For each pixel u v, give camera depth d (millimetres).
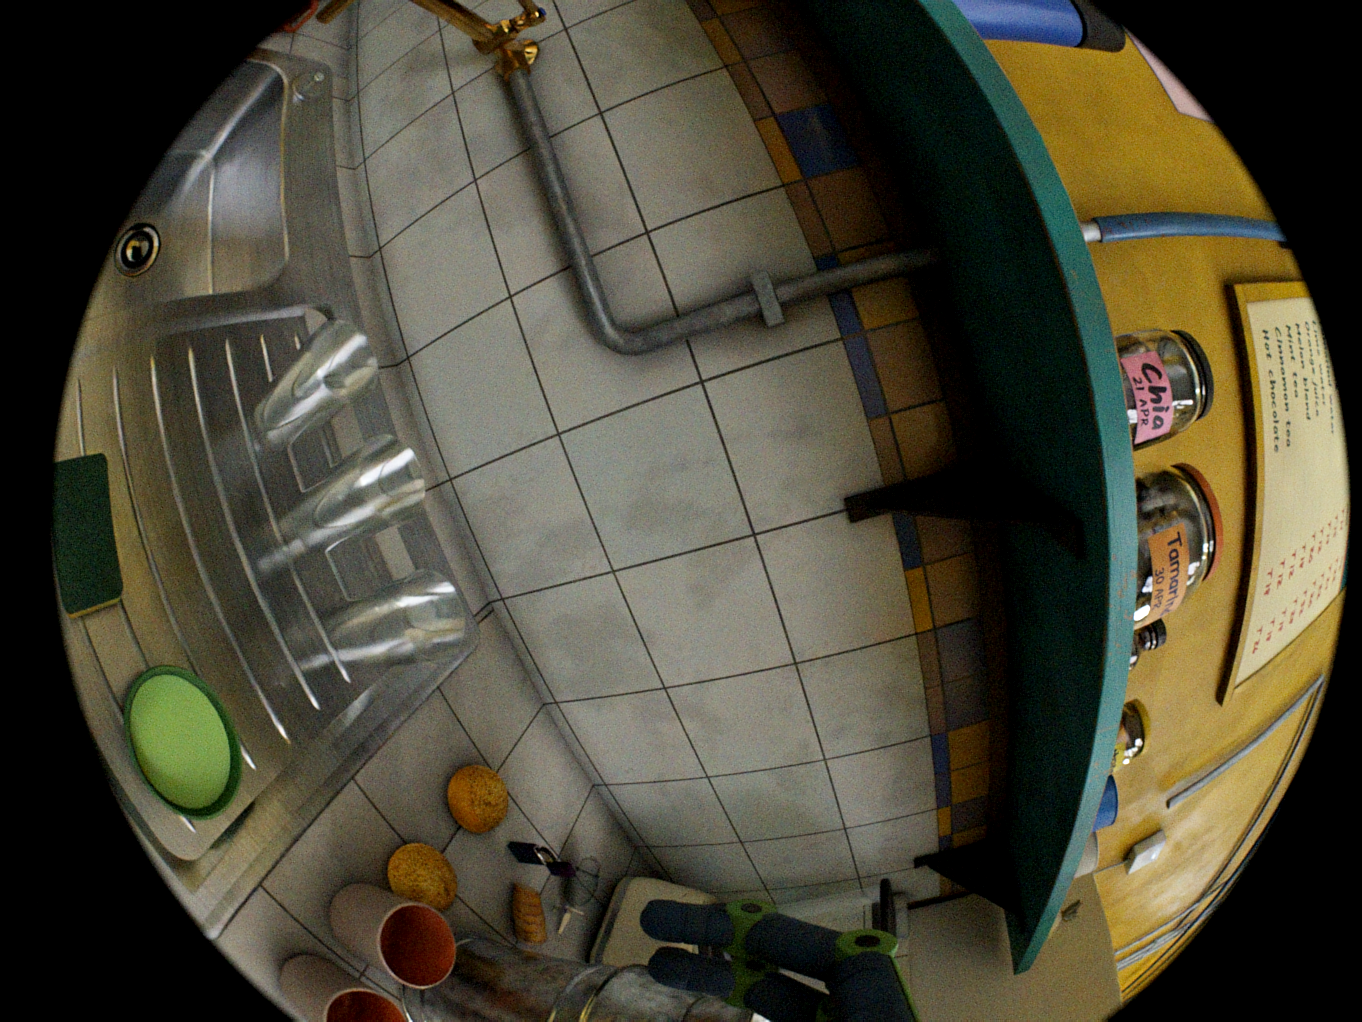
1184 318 339
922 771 554
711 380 458
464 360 493
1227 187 240
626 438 489
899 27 187
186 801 146
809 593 505
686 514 502
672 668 562
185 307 225
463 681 498
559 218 404
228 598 263
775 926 104
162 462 214
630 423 484
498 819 428
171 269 283
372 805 326
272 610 303
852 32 254
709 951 472
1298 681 392
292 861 222
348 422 426
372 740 354
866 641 511
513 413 501
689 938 107
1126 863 573
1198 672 451
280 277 338
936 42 164
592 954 464
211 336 263
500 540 551
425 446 533
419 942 262
